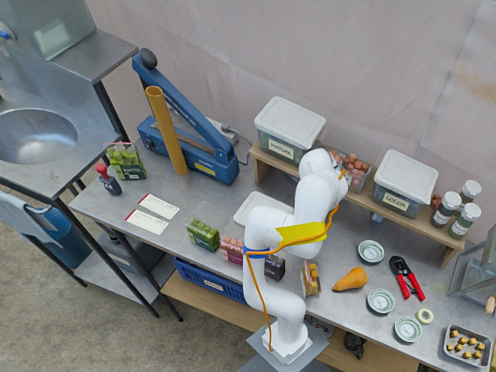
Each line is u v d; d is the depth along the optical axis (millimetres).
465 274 1032
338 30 802
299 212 573
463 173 1011
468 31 726
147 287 1555
